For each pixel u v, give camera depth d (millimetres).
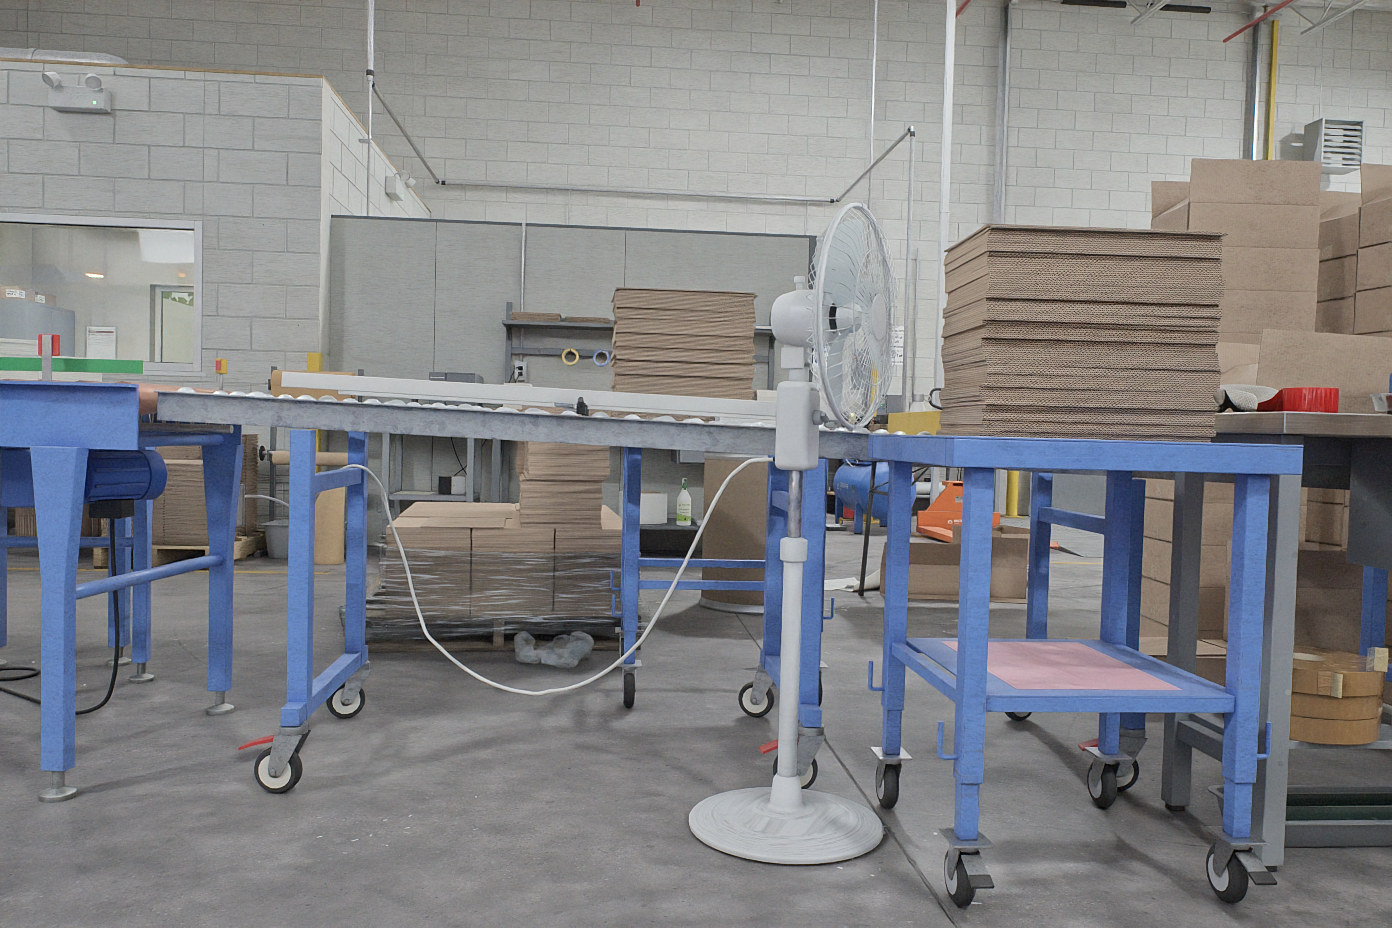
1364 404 2607
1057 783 2482
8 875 1839
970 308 2023
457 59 10634
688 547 7101
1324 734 2092
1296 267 3699
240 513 2935
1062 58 11178
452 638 3981
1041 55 11156
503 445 6886
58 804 2180
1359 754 2782
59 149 6420
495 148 10701
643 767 2519
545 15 10693
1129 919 1783
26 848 1955
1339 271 3865
